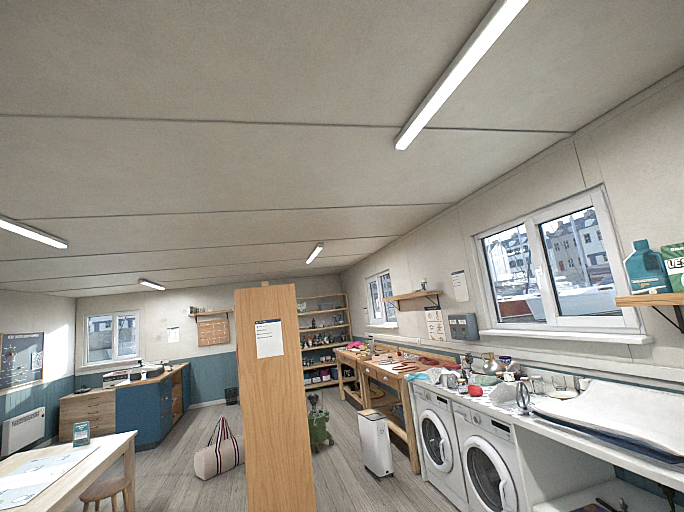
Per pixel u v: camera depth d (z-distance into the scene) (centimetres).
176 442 457.5
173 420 532.9
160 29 94.1
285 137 158.7
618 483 175.3
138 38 96.1
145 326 645.7
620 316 176.4
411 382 295.9
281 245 393.8
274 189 220.8
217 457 343.5
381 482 288.1
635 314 168.5
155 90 117.5
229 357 670.9
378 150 183.8
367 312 589.5
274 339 262.3
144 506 297.2
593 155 181.8
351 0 92.5
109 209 219.9
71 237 268.0
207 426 513.5
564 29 112.8
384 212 308.1
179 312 665.5
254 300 264.7
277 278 713.3
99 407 543.4
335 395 605.6
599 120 176.8
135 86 114.4
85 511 231.2
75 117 125.8
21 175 163.4
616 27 114.8
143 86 114.9
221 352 669.0
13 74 103.2
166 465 382.6
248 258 448.9
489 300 279.0
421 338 395.8
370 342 465.0
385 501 259.5
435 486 268.3
